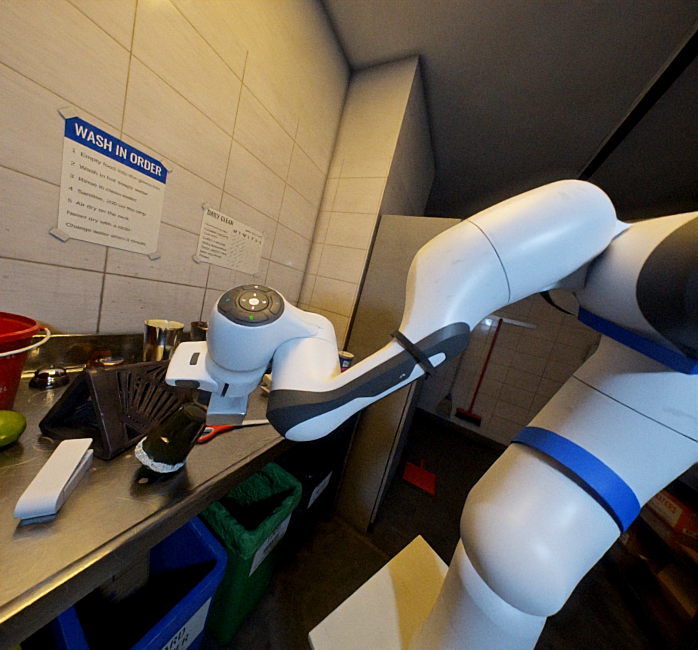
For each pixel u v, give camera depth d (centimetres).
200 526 68.6
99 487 36.4
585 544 22.1
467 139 157.8
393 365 22.3
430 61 115.8
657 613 106.4
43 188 53.9
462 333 21.7
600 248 20.5
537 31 94.8
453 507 163.1
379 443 124.4
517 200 21.9
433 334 21.7
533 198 21.1
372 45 115.3
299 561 107.7
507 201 22.7
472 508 26.4
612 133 123.7
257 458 50.2
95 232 62.9
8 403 45.0
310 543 116.5
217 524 73.0
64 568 26.8
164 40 64.2
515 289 22.1
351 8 102.7
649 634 114.7
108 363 62.7
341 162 134.0
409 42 110.0
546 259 20.4
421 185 175.0
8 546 27.5
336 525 129.0
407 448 220.1
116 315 71.7
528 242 20.2
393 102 119.9
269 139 99.4
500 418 259.1
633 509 22.2
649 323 18.4
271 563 88.9
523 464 27.1
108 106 58.9
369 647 37.3
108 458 40.9
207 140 79.7
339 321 134.1
